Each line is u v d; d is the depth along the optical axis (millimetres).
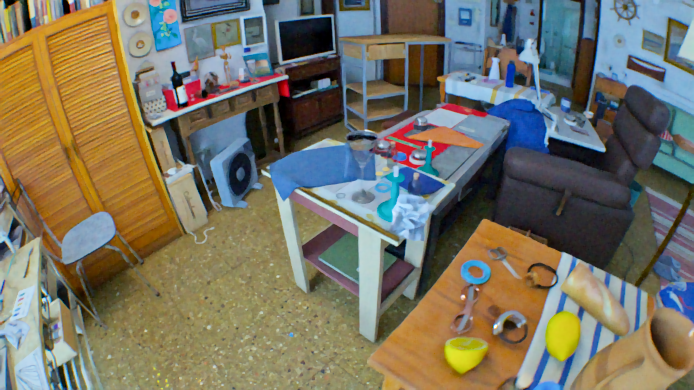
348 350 1212
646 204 1759
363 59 2472
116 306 1387
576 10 5521
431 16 3941
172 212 1793
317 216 2018
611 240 1109
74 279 1356
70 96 1083
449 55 2760
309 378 1106
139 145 1487
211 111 1867
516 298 426
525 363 327
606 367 205
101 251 1476
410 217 811
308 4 2995
